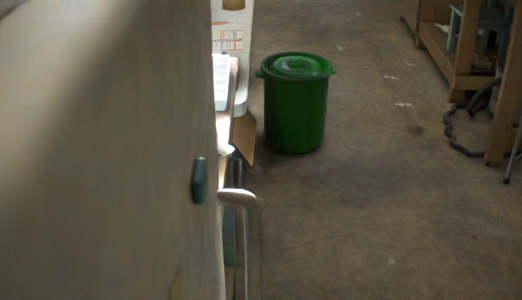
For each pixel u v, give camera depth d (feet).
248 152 7.819
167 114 0.931
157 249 0.844
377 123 9.665
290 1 15.559
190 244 1.223
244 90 5.372
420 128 9.517
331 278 6.545
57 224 0.427
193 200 1.254
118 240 0.616
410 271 6.609
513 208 7.594
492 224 7.310
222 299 2.134
